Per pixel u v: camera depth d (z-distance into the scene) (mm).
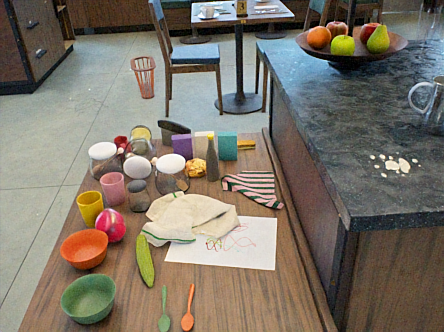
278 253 1077
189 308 920
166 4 5064
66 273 1054
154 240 1119
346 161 802
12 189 2400
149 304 955
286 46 3072
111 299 954
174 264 1062
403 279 788
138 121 3133
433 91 856
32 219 2143
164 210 1228
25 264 1858
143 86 3473
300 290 968
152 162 1378
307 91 1126
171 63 2986
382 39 1194
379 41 1196
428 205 672
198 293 976
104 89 3777
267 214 1220
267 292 968
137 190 1206
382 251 744
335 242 831
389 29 5116
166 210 1212
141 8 5525
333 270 839
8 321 1591
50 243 1973
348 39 1184
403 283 794
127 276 1034
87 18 5562
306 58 1381
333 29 1335
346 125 936
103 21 5593
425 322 865
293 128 1171
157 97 3541
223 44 4909
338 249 795
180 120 3111
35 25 3694
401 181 734
